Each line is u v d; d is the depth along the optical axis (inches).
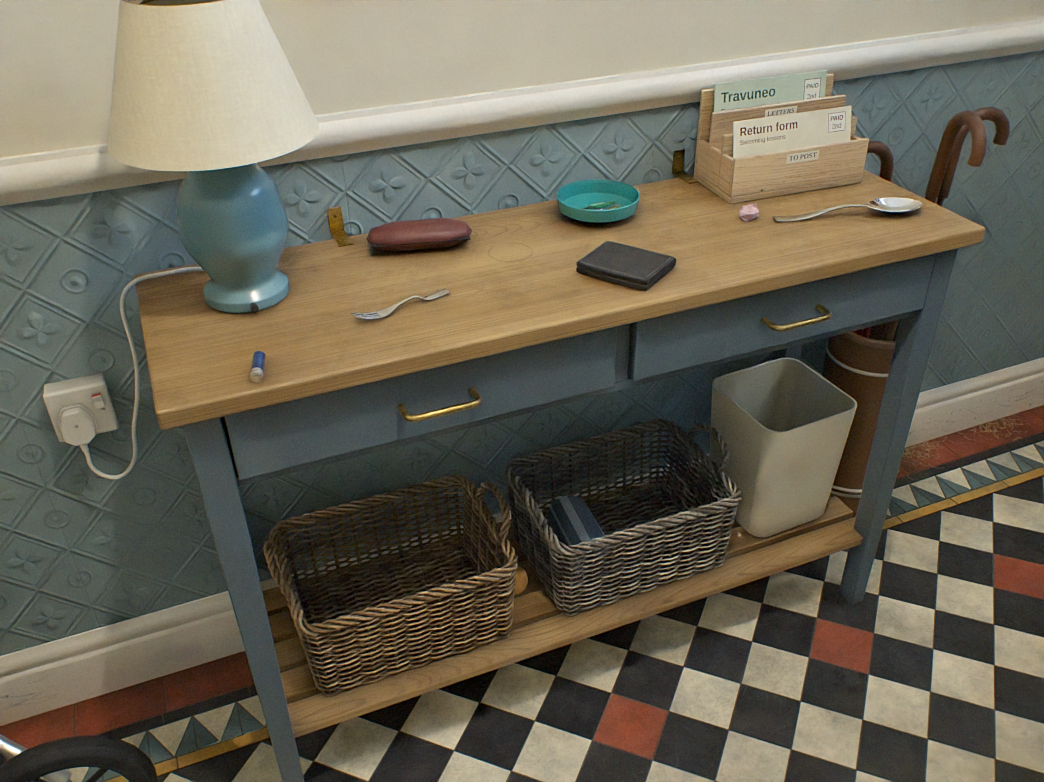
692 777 60.70
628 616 63.34
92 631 64.51
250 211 45.22
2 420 54.58
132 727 64.63
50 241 50.54
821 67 63.12
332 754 62.58
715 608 72.85
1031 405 94.30
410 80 53.68
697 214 57.87
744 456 67.08
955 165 65.56
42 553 60.07
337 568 65.39
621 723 64.22
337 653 56.24
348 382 43.77
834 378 74.17
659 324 50.35
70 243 51.00
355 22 50.88
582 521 65.99
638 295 49.11
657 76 59.17
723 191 59.53
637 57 58.48
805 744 62.60
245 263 46.39
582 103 57.64
